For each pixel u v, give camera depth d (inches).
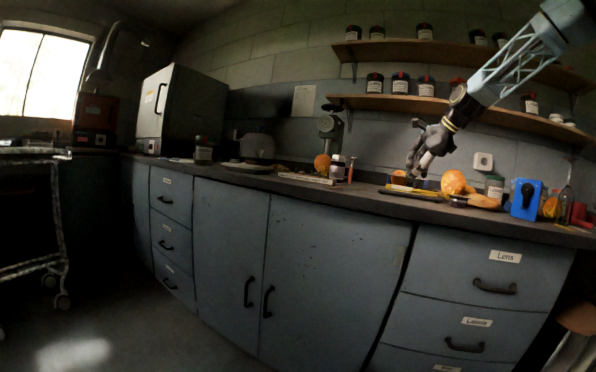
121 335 25.24
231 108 58.34
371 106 37.02
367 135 40.46
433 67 32.71
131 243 50.22
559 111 19.32
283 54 49.08
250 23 54.53
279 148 50.64
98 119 45.73
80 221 42.12
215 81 50.80
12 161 14.86
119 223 54.68
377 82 33.08
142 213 43.10
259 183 23.21
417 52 30.39
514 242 11.89
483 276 13.26
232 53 58.23
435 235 15.64
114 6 43.79
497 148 28.02
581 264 13.89
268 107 51.82
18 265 16.22
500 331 11.57
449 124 17.85
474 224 13.23
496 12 22.83
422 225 16.21
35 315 15.56
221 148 60.73
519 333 10.29
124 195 50.72
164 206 36.58
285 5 48.13
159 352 25.39
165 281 39.71
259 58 52.92
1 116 19.64
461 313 14.01
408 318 16.58
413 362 15.90
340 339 20.02
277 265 23.63
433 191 21.94
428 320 15.59
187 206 32.20
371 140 40.13
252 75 54.23
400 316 16.99
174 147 44.43
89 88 50.01
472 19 26.41
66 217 37.86
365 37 38.74
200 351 28.84
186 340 30.48
